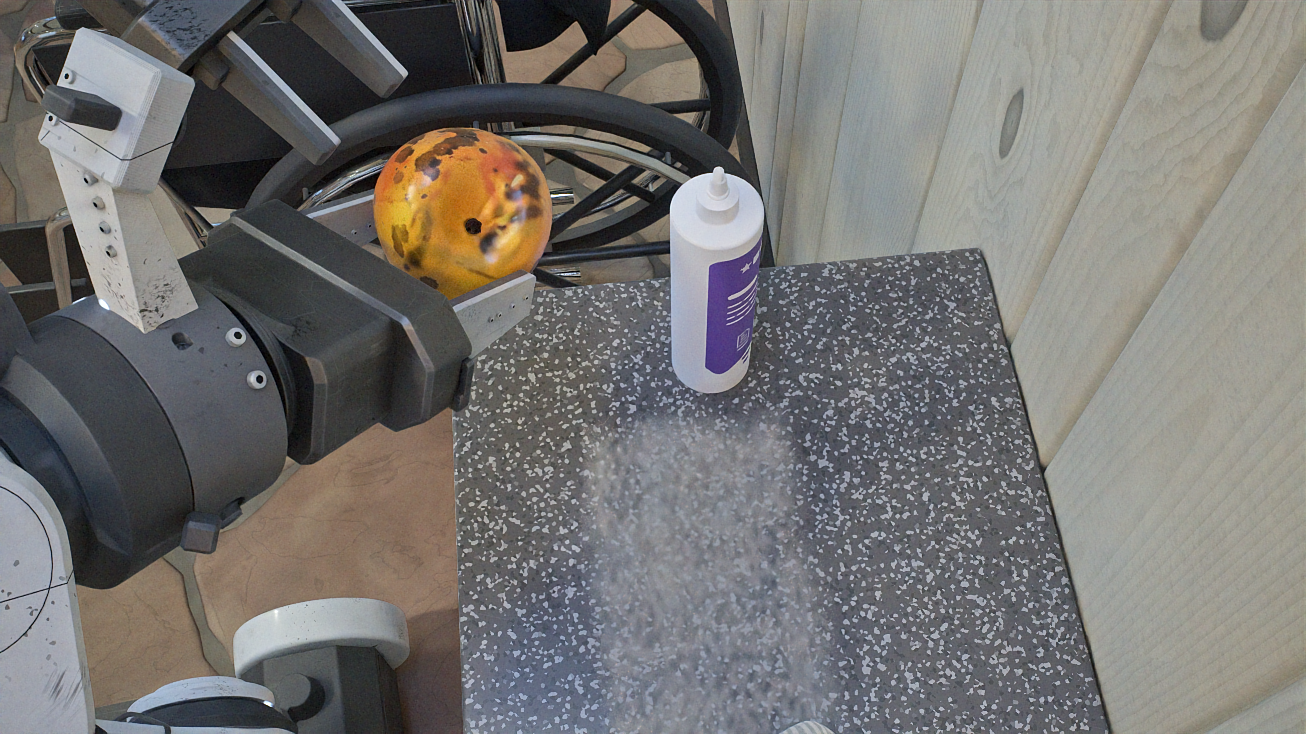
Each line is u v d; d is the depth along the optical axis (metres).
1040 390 0.676
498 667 0.632
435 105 1.173
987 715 0.616
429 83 1.202
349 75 1.179
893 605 0.644
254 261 0.461
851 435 0.690
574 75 1.968
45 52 1.106
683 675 0.629
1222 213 0.455
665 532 0.665
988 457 0.683
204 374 0.392
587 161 1.621
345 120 1.193
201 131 1.225
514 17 1.216
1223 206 0.453
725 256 0.579
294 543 1.604
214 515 0.393
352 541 1.604
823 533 0.663
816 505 0.671
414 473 1.648
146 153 0.343
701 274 0.595
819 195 1.288
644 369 0.712
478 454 0.689
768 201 1.683
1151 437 0.538
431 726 1.490
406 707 1.501
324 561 1.592
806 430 0.692
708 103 1.539
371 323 0.446
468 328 0.493
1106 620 0.610
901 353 0.714
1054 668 0.627
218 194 1.404
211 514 0.394
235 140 1.243
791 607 0.645
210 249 0.462
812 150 1.302
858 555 0.657
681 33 1.417
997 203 0.717
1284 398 0.424
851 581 0.651
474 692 0.626
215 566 1.590
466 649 0.637
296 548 1.600
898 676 0.626
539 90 1.181
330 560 1.592
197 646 1.541
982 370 0.708
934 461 0.682
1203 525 0.496
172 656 1.535
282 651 1.346
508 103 1.179
